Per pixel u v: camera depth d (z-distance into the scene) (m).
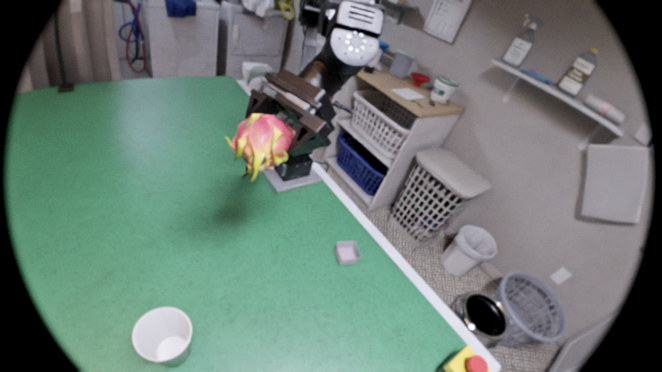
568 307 1.490
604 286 1.307
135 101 0.967
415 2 1.917
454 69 1.816
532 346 1.524
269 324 0.508
